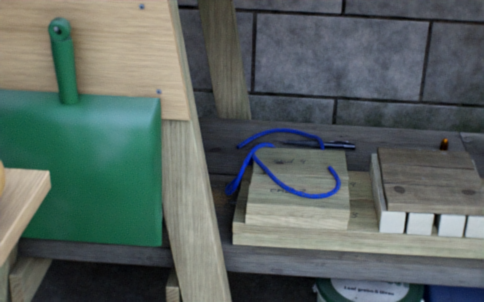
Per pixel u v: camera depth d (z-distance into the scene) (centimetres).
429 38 191.2
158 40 97.1
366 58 194.5
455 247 117.9
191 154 105.7
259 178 124.6
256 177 124.8
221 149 150.4
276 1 189.4
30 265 121.6
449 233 117.2
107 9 95.7
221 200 132.7
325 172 127.1
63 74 95.9
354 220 121.0
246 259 119.0
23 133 97.6
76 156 99.0
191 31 194.6
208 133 156.8
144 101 99.4
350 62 195.3
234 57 158.1
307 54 195.1
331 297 125.7
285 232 119.3
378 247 119.1
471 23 188.7
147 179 100.3
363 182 132.3
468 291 140.6
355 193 128.8
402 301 125.6
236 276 165.9
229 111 163.7
